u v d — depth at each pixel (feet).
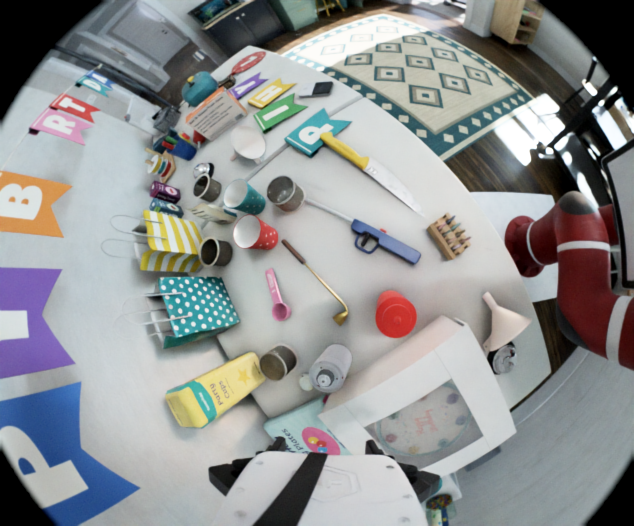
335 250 1.415
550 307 2.507
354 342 1.393
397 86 3.261
